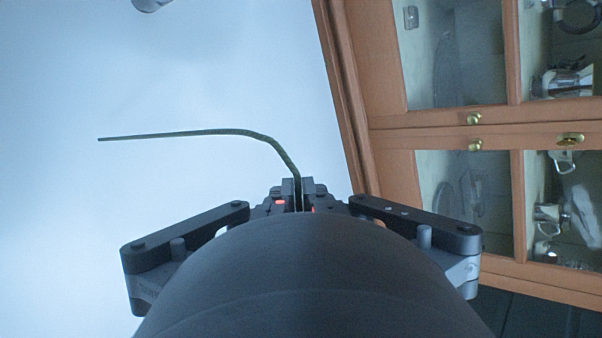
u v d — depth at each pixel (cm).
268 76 67.7
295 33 72.8
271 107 68.7
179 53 53.8
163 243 12.0
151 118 51.0
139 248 11.7
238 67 62.3
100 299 46.9
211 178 59.2
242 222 15.2
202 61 56.9
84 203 45.0
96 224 46.1
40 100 41.0
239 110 62.9
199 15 56.1
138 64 49.3
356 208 15.1
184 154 55.2
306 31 75.3
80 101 44.1
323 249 5.5
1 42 38.0
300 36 74.0
